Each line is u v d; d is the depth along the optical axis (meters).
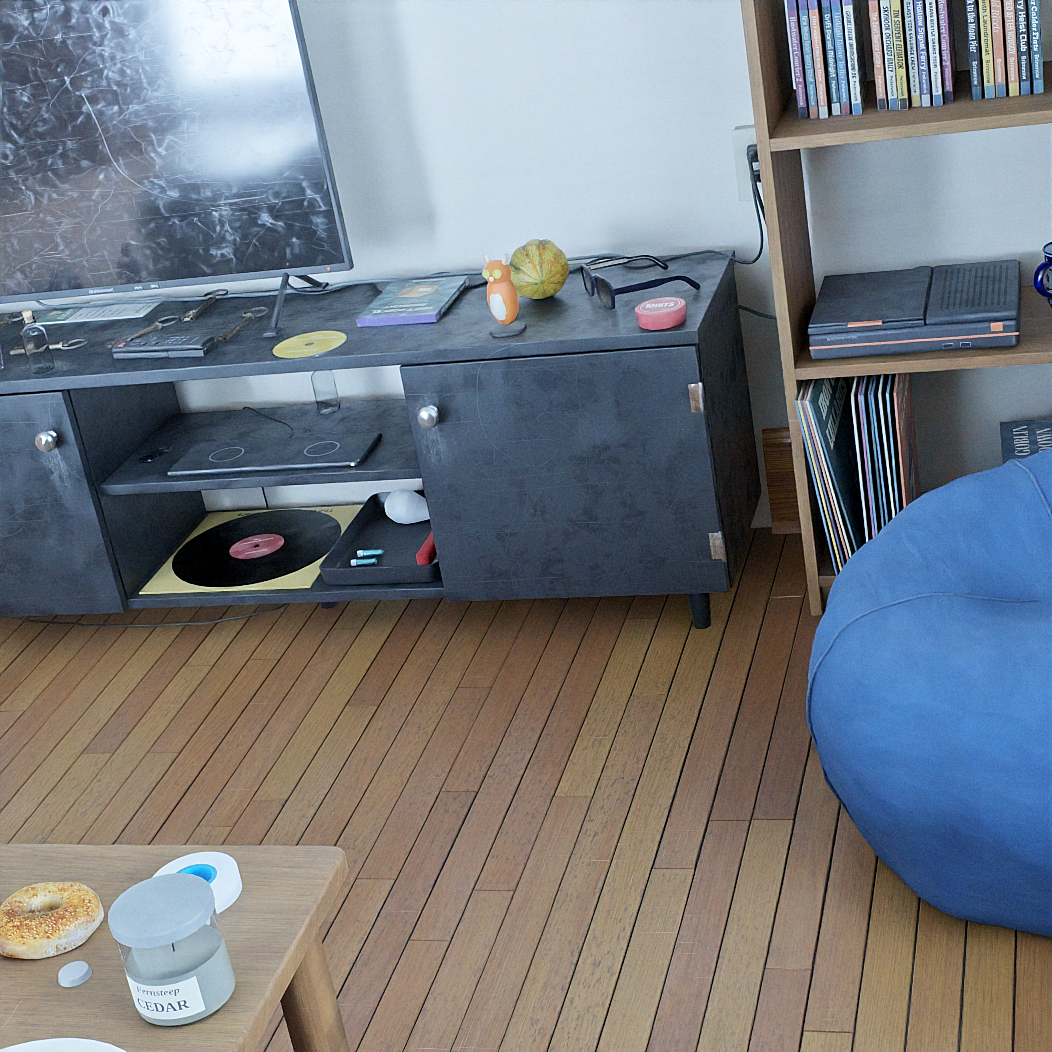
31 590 3.225
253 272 3.097
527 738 2.787
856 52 2.674
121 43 2.977
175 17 2.935
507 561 2.970
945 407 3.125
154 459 3.191
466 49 3.056
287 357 2.914
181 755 2.913
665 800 2.578
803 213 2.968
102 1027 1.590
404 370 2.866
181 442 3.257
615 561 2.923
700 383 2.751
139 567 3.251
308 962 1.765
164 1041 1.559
